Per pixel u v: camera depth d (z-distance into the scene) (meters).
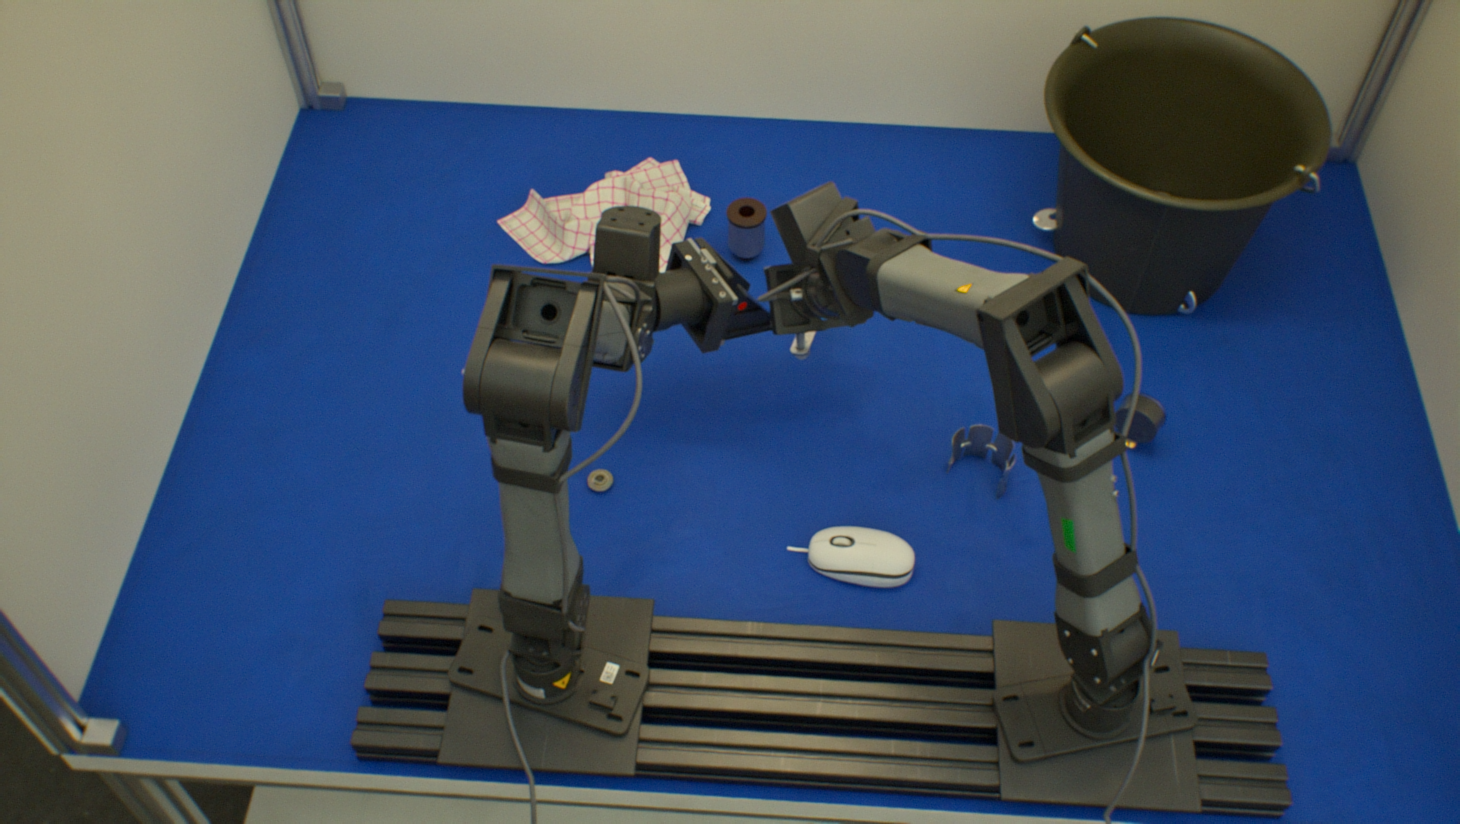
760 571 1.515
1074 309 1.146
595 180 1.867
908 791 1.357
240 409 1.635
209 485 1.572
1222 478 1.595
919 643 1.421
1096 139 1.789
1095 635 1.244
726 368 1.680
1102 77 1.721
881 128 1.934
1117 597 1.239
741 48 1.852
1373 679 1.448
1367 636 1.477
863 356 1.694
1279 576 1.519
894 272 1.260
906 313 1.267
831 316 1.437
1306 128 1.617
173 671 1.437
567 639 1.292
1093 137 1.783
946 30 1.810
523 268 1.127
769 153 1.902
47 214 1.307
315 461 1.593
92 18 1.369
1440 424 1.614
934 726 1.376
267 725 1.403
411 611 1.435
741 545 1.534
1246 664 1.412
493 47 1.875
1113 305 1.152
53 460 1.342
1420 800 1.372
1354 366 1.694
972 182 1.873
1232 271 1.784
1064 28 1.796
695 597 1.495
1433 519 1.565
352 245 1.792
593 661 1.387
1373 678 1.449
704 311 1.467
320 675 1.436
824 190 1.375
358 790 1.435
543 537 1.208
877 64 1.859
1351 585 1.514
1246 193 1.747
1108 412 1.162
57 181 1.321
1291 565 1.528
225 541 1.529
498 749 1.342
